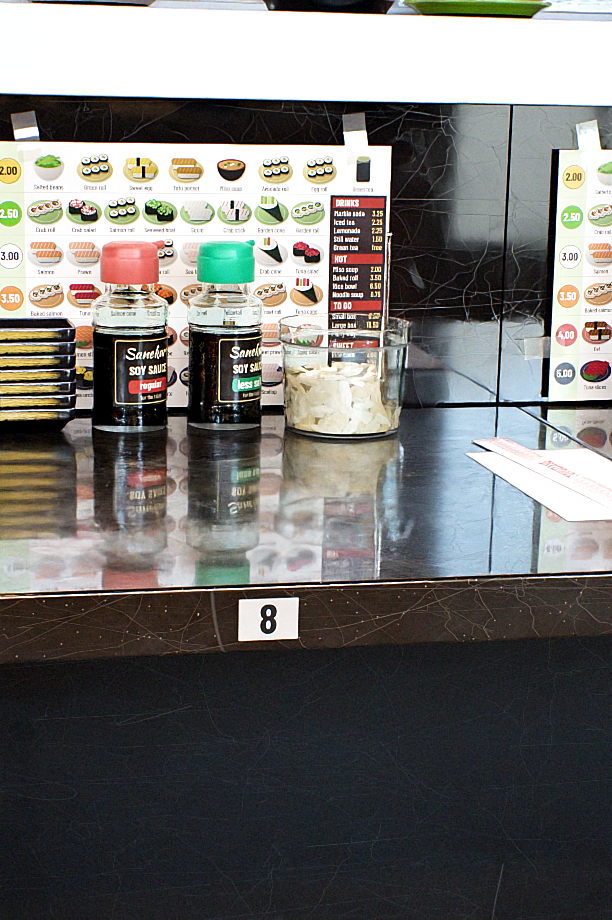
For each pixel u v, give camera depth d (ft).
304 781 5.118
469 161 4.800
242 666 4.999
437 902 5.297
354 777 5.148
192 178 4.622
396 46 4.623
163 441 4.364
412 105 4.733
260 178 4.659
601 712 5.269
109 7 4.451
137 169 4.587
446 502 3.794
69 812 4.989
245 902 5.165
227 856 5.121
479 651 5.141
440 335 4.894
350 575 3.216
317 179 4.691
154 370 4.443
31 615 3.068
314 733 5.091
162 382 4.477
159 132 4.610
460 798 5.235
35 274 4.593
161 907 5.113
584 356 4.961
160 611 3.115
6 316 4.602
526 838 5.311
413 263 4.832
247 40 4.540
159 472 4.020
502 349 4.941
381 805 5.187
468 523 3.617
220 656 4.978
